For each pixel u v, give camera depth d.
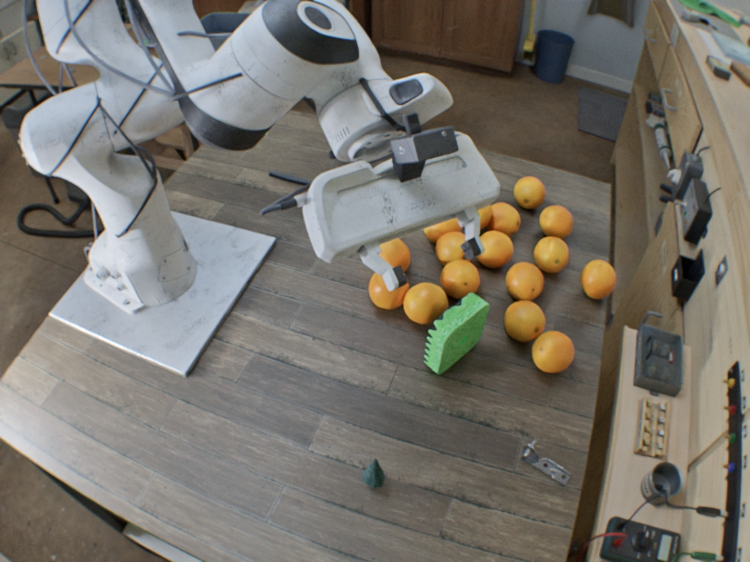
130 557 1.341
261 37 0.427
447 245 0.903
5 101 3.128
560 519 0.643
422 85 0.475
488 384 0.790
